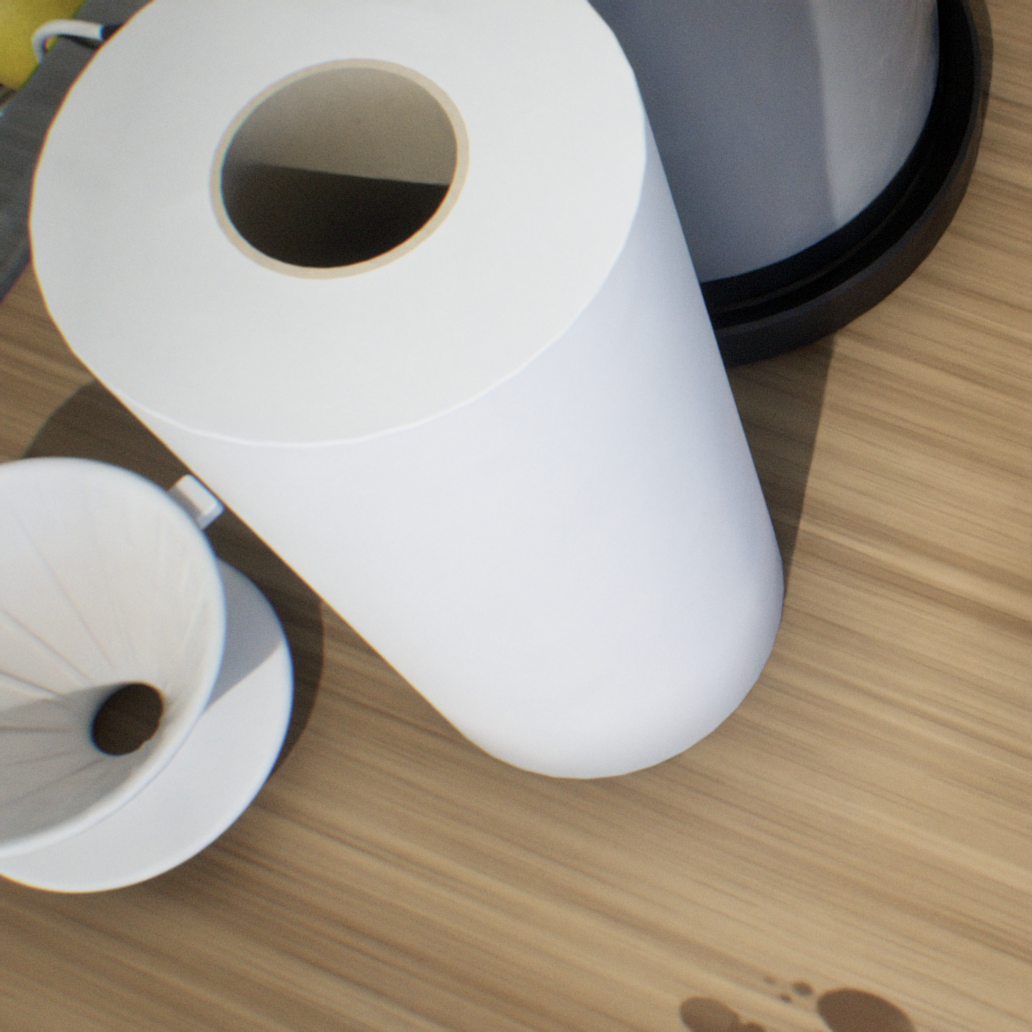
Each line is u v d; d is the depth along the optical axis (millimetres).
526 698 425
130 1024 474
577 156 314
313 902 485
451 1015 473
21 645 482
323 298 303
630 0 423
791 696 506
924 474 532
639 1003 473
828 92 478
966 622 514
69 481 462
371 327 301
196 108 319
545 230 308
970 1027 469
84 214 311
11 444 542
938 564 521
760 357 544
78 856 472
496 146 315
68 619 487
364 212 360
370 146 344
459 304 302
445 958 479
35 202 312
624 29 431
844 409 541
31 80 592
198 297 304
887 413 540
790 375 546
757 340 534
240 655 494
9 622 478
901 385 544
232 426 294
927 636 512
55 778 468
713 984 475
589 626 396
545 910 483
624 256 308
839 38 467
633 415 341
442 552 339
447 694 432
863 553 523
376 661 512
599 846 490
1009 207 568
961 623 513
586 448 333
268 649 494
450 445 304
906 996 473
